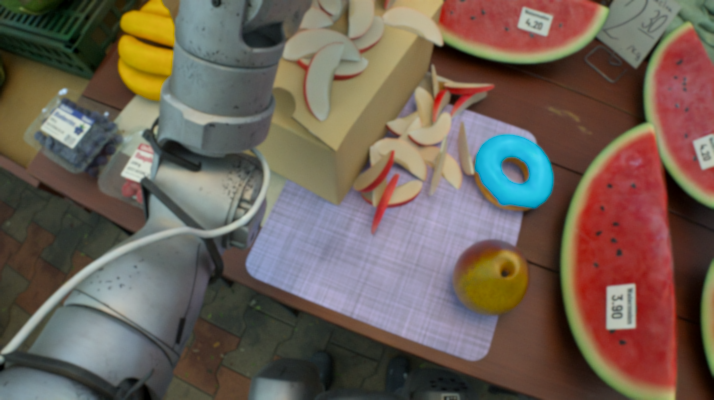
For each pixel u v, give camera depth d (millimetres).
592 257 379
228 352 1160
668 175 480
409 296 410
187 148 234
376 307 405
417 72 486
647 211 349
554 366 379
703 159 412
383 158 422
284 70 338
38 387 122
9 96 632
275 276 417
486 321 399
